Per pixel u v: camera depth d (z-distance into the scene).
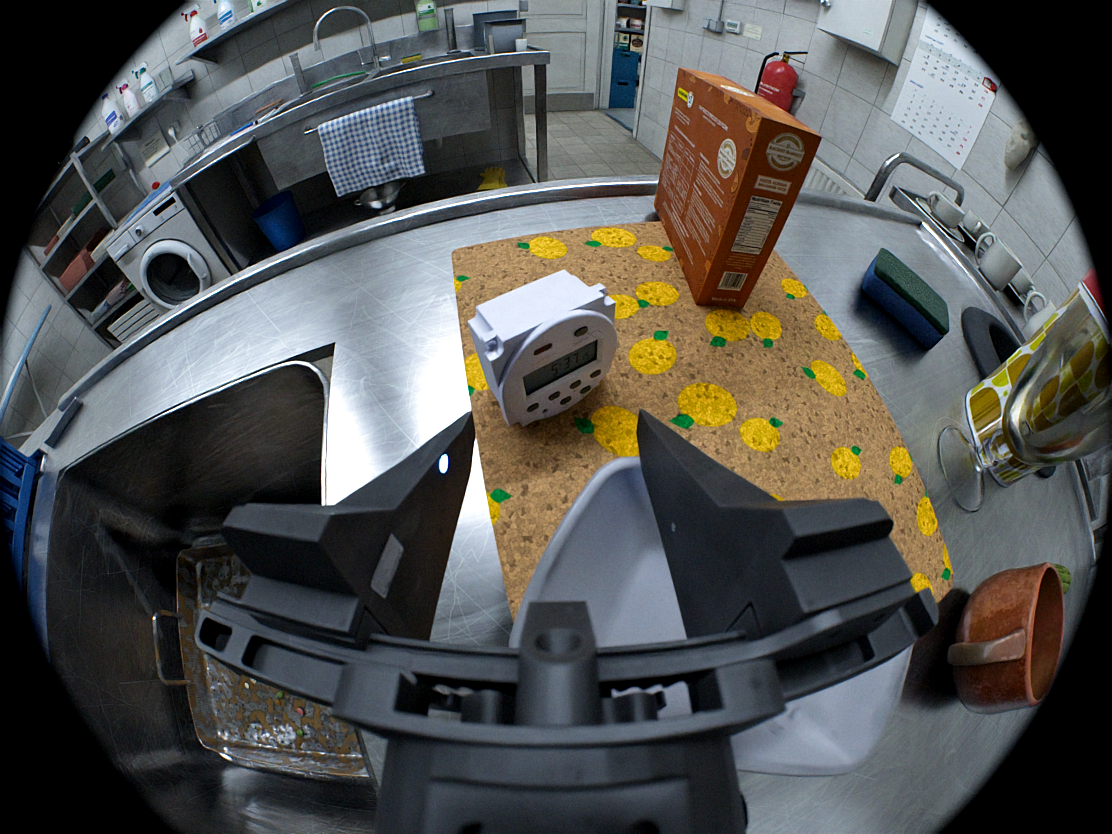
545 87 1.022
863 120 0.714
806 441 0.176
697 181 0.188
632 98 2.802
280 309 0.234
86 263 0.731
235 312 0.238
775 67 0.830
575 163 2.093
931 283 0.279
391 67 1.023
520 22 0.803
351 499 0.076
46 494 0.138
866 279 0.243
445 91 0.933
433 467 0.092
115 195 0.749
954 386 0.204
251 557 0.053
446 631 0.139
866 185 0.861
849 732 0.082
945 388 0.203
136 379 0.210
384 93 0.862
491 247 0.249
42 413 0.598
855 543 0.051
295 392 0.233
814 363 0.202
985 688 0.064
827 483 0.165
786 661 0.055
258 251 1.408
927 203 0.402
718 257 0.186
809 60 0.752
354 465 0.175
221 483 0.297
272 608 0.052
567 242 0.251
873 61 0.504
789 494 0.163
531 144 2.285
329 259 0.260
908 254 0.304
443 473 0.099
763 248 0.176
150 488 0.255
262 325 0.227
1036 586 0.061
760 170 0.133
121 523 0.251
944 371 0.212
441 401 0.192
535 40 2.050
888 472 0.166
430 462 0.092
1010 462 0.141
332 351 0.221
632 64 2.443
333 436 0.183
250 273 0.245
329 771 0.232
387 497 0.077
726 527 0.070
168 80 0.493
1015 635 0.057
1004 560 0.128
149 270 0.925
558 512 0.161
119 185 0.727
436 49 1.071
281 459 0.298
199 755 0.196
